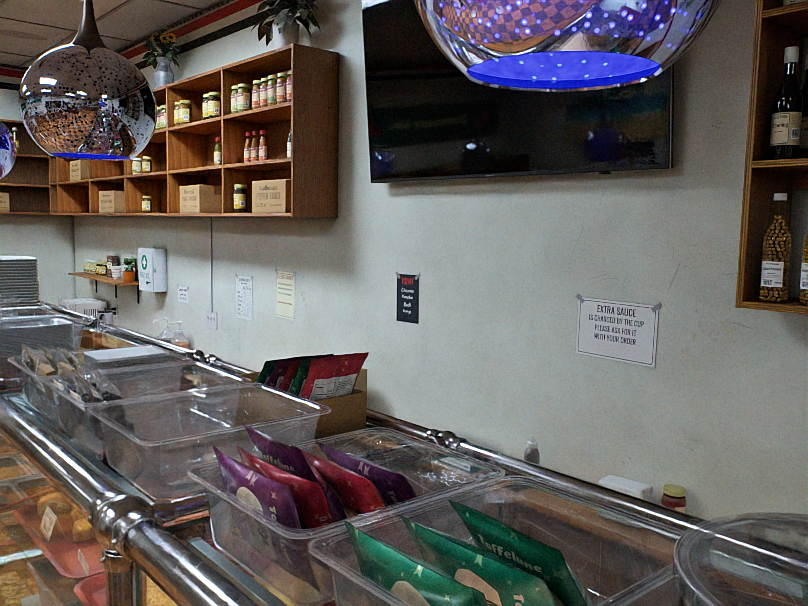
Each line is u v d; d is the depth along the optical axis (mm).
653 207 2483
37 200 7088
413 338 3465
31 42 5931
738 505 2312
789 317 2166
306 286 4146
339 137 3832
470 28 518
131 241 6161
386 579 631
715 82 2298
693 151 2365
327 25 3862
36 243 7126
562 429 2824
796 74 2081
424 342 3407
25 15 5144
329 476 886
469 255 3156
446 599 576
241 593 742
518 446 2999
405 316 3498
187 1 4742
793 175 2119
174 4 4793
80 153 1500
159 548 841
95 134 1337
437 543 683
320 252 4022
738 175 2258
